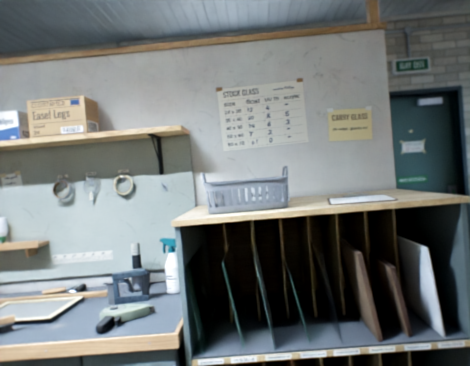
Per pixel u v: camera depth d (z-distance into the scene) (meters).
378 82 2.114
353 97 2.120
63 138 1.928
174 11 3.558
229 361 1.440
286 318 1.755
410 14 4.112
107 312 1.576
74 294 1.957
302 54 2.121
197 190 2.152
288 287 2.135
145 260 2.150
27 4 3.190
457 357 1.528
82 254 2.158
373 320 1.444
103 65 2.150
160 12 3.554
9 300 1.966
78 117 1.949
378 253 1.985
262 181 1.517
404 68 4.094
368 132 2.120
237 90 2.133
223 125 2.139
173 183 2.137
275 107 2.130
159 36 4.133
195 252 1.727
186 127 2.146
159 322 1.527
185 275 1.462
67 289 2.071
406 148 4.321
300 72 2.124
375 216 1.983
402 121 4.316
